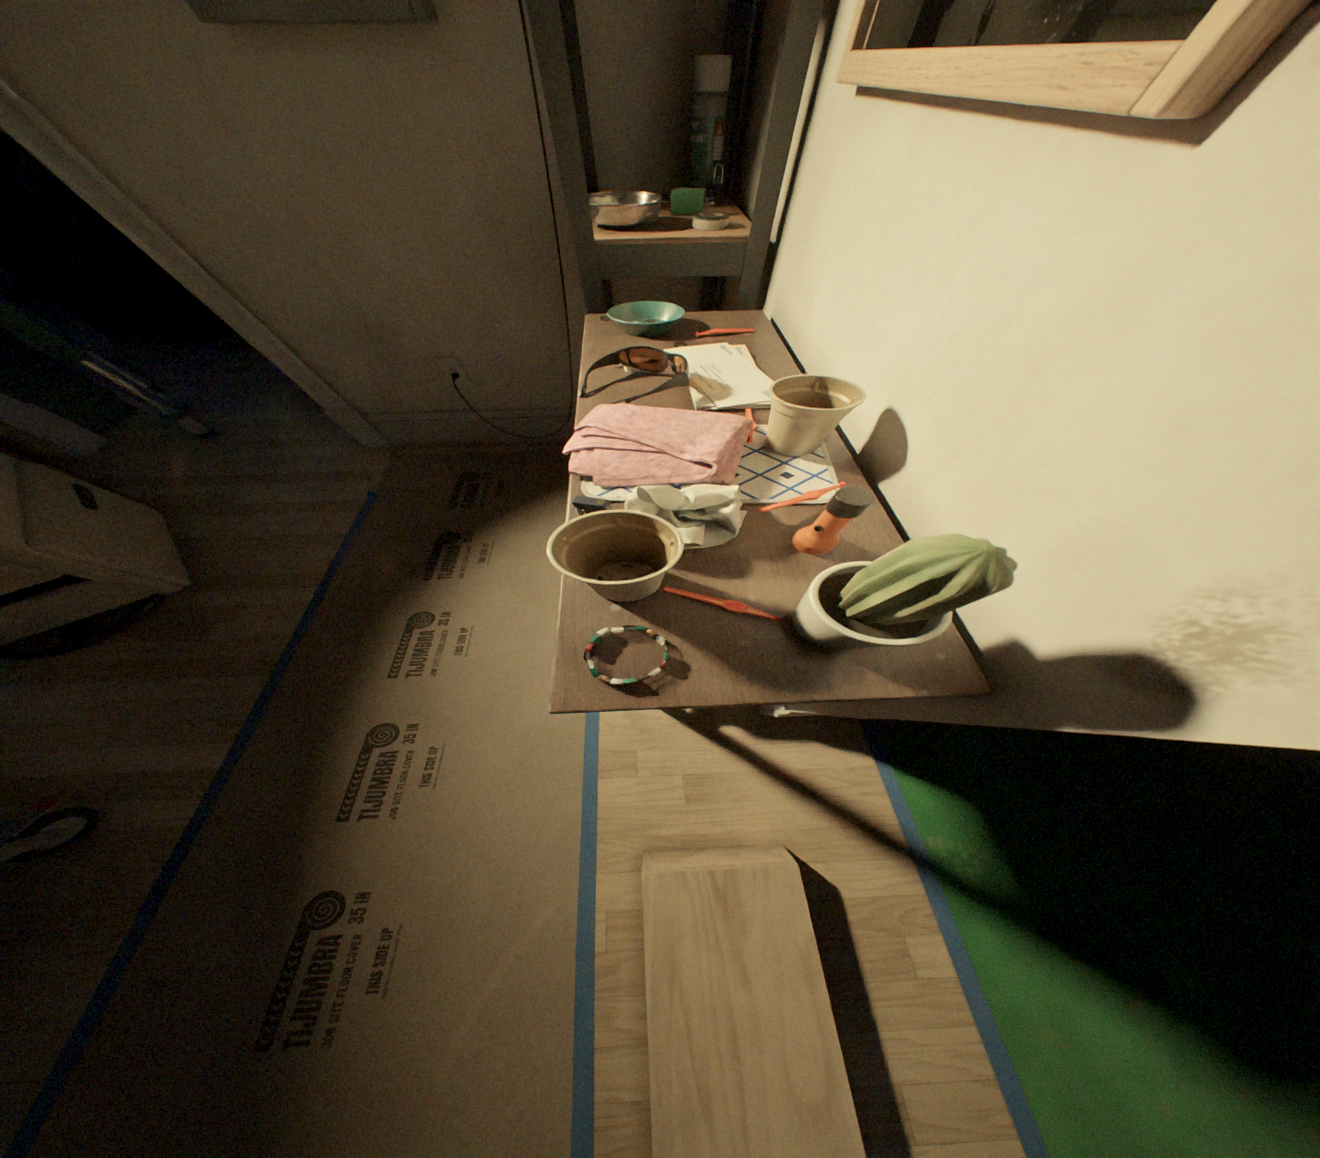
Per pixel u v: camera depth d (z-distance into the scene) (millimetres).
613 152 813
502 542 1332
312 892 775
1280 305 151
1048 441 242
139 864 804
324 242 946
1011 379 262
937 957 713
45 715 989
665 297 1108
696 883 699
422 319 1141
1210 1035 654
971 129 276
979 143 271
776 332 686
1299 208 145
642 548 317
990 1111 609
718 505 345
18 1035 663
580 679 282
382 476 1548
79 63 676
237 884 783
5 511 901
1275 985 688
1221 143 162
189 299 2195
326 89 716
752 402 490
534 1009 677
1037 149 234
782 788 879
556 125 497
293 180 835
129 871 797
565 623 310
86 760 925
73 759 926
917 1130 599
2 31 642
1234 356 164
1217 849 805
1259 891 765
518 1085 627
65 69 682
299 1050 651
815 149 496
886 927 738
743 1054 580
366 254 974
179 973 707
